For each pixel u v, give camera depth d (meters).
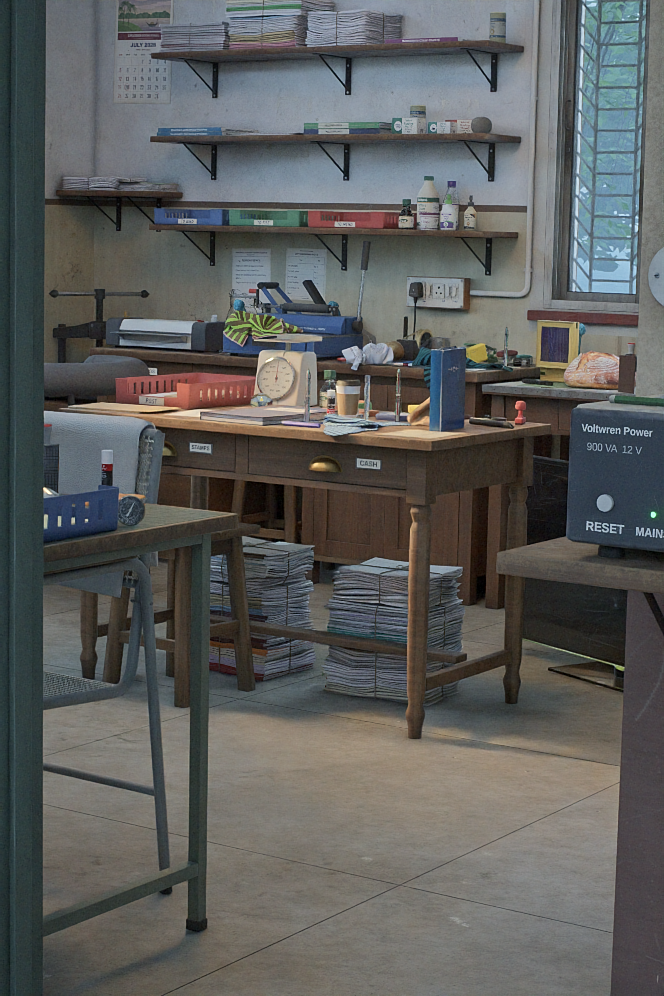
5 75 2.835
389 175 7.752
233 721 5.345
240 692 5.681
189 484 7.693
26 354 2.904
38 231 2.919
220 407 5.835
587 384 6.809
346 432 5.168
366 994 3.449
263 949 3.655
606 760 5.027
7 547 2.925
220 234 8.216
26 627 2.956
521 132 7.425
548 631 6.159
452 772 4.886
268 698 5.616
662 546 1.779
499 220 7.509
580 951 3.678
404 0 7.643
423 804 4.607
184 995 3.426
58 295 8.196
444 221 7.390
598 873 4.132
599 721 5.430
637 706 2.202
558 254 7.455
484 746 5.140
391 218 7.748
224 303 8.238
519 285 7.489
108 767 4.863
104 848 4.229
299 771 4.866
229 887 3.996
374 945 3.688
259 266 8.125
